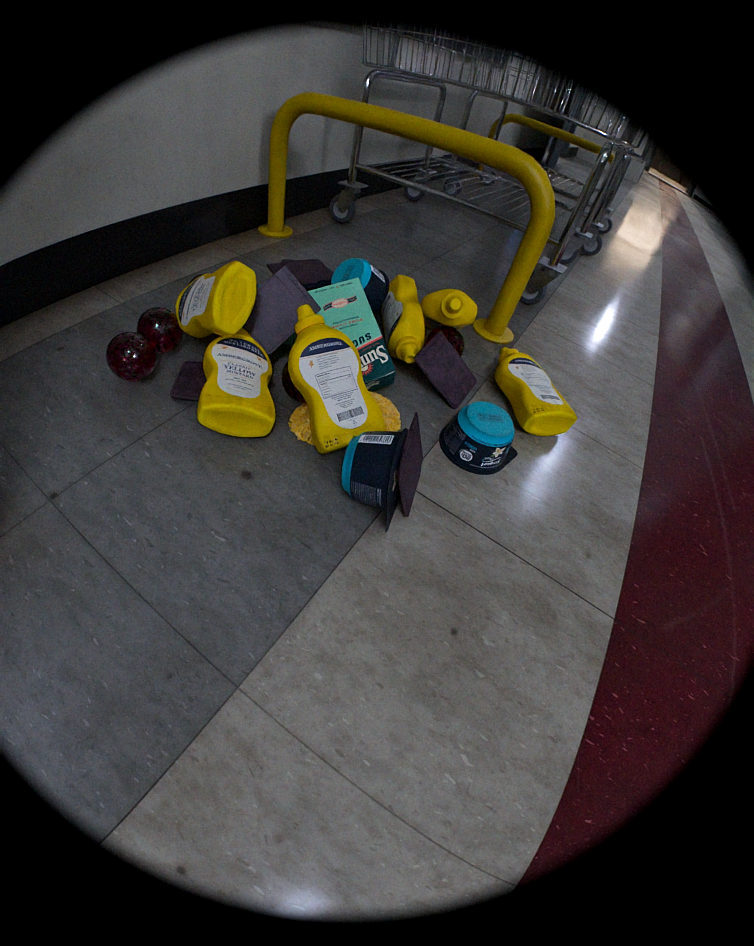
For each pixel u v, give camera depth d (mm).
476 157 605
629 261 1362
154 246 759
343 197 996
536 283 861
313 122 897
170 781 285
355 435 484
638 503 559
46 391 519
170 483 460
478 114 1542
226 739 312
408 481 462
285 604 393
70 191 564
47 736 283
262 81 715
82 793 263
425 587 428
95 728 297
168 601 376
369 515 475
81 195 584
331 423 480
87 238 636
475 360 721
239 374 501
